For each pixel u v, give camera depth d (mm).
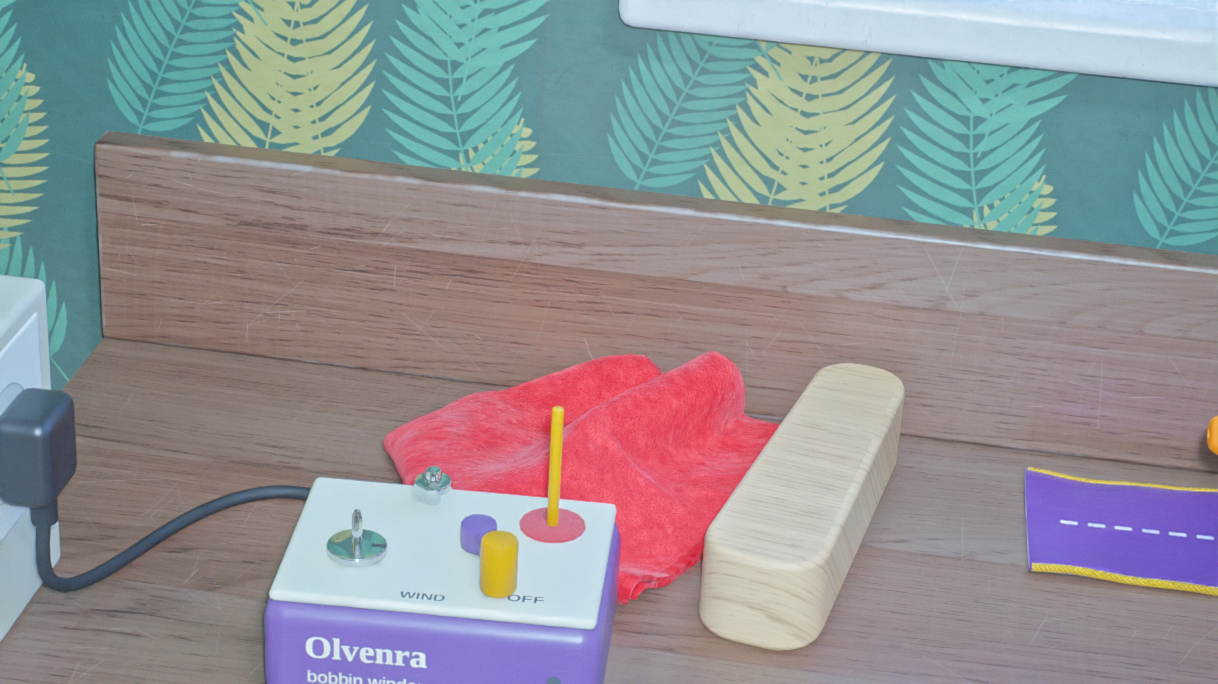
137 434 1196
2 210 1307
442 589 979
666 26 1169
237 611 1062
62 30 1256
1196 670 1062
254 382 1251
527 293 1234
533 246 1223
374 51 1234
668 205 1205
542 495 1105
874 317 1210
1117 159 1197
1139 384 1203
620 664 1041
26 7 1253
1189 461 1217
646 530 1121
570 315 1236
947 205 1221
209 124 1266
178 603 1065
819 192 1229
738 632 1056
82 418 1208
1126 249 1187
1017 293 1193
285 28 1236
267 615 977
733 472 1162
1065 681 1048
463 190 1215
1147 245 1214
